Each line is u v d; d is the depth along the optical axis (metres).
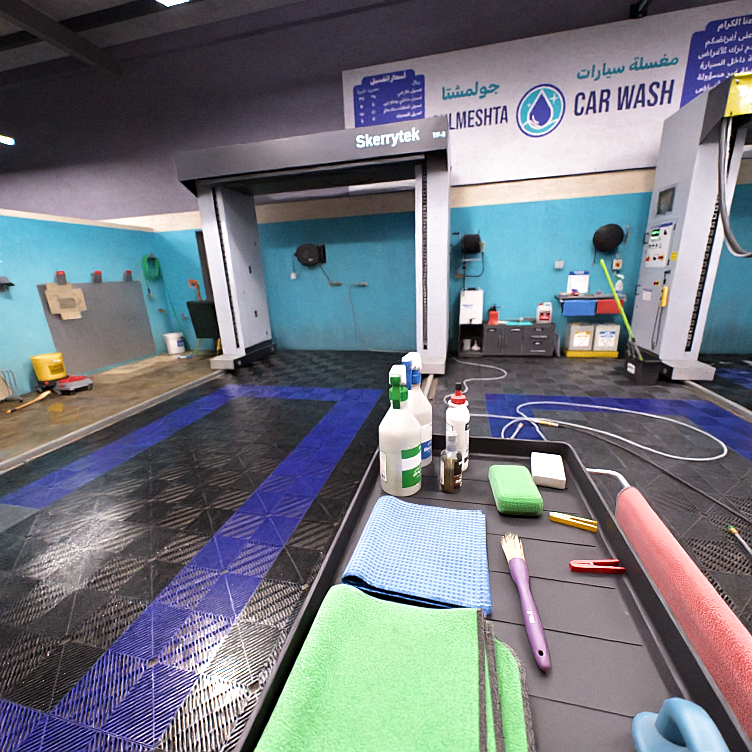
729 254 4.559
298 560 1.670
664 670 0.394
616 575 0.516
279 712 0.311
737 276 4.605
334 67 4.966
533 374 4.320
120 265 5.726
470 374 4.436
